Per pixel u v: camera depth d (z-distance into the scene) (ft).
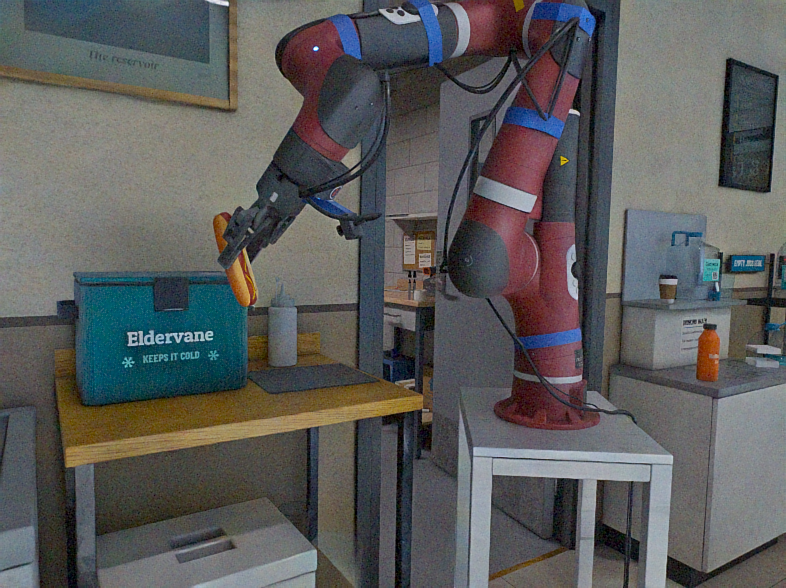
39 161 3.903
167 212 4.369
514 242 3.170
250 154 4.675
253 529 4.028
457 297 9.445
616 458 3.104
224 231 2.628
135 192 4.239
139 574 3.453
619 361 7.495
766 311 9.392
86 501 2.712
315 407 3.345
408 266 13.800
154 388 3.438
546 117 2.936
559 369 3.570
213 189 4.539
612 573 6.881
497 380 8.493
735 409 6.420
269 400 3.479
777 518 7.195
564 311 3.611
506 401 3.889
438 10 3.024
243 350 3.719
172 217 4.391
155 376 3.435
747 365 7.258
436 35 2.997
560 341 3.577
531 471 3.149
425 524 8.020
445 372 9.835
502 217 3.087
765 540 7.067
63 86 3.943
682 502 6.586
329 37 2.680
